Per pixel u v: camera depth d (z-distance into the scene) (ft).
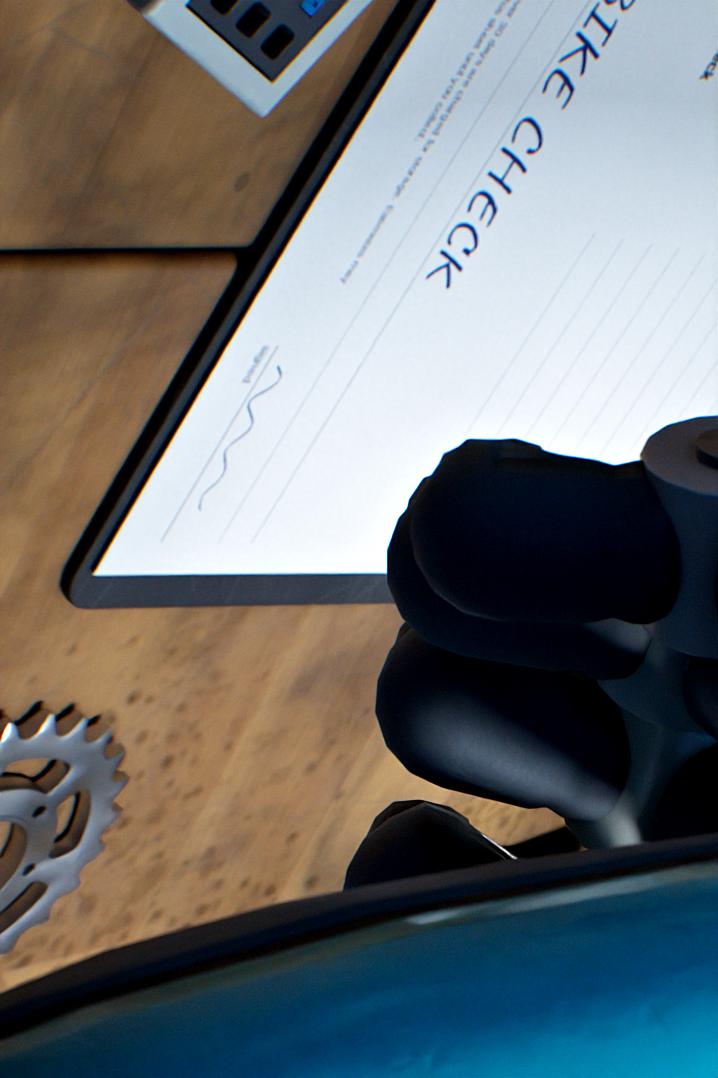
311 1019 0.287
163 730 1.799
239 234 1.496
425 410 1.716
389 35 1.449
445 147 1.539
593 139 1.630
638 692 0.477
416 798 2.104
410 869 0.510
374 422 1.687
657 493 0.424
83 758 1.727
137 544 1.610
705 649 0.432
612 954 0.304
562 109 1.587
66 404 1.499
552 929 0.304
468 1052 0.291
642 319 1.811
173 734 1.810
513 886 0.310
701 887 0.315
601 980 0.301
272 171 1.476
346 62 1.452
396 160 1.518
